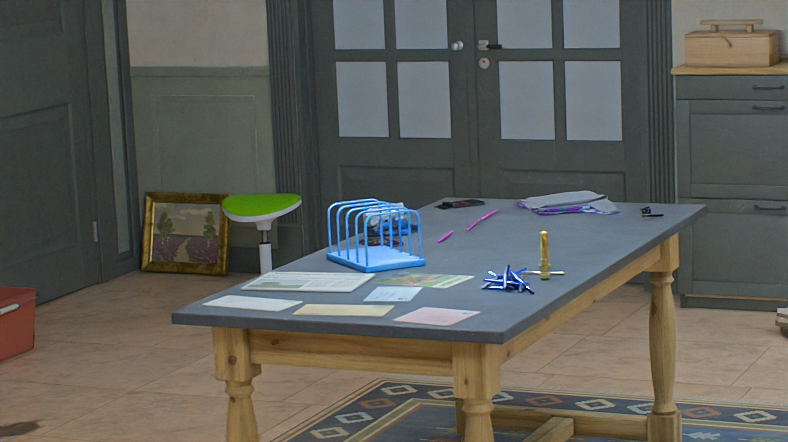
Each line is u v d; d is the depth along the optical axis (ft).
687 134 25.642
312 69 29.207
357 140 29.152
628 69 27.224
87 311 27.576
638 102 27.247
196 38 29.570
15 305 24.772
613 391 22.062
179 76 29.777
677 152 25.740
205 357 24.538
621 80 27.289
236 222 29.814
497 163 28.283
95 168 29.279
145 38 29.939
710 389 21.982
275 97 29.090
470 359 14.454
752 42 25.203
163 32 29.790
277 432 21.003
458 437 20.452
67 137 28.679
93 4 29.136
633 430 19.287
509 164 28.210
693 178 25.732
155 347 25.208
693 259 25.925
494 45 27.727
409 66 28.657
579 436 20.296
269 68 29.054
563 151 27.833
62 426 21.615
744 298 25.783
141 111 30.196
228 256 29.732
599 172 27.681
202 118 29.769
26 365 24.527
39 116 28.012
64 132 28.564
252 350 15.332
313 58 29.217
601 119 27.576
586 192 19.431
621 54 27.229
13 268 27.485
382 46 28.780
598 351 23.965
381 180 29.116
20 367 24.435
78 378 23.746
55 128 28.349
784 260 25.417
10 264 27.434
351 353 14.971
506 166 28.235
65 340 25.823
